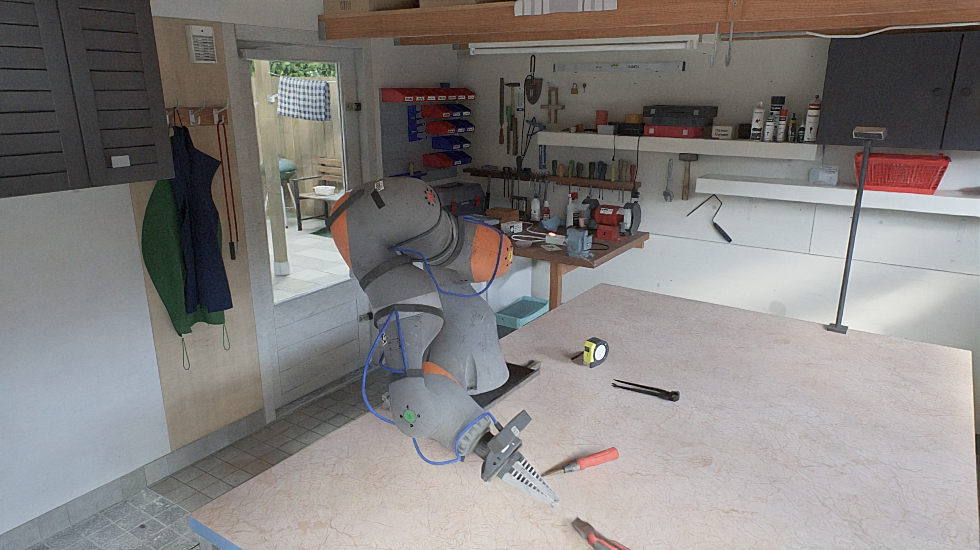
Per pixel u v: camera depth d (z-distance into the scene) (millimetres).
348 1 3221
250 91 3135
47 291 2471
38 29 2011
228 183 3035
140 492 2891
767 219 3481
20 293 2398
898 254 3190
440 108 4104
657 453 1518
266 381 3402
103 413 2719
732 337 2210
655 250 3868
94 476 2731
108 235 2622
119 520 2709
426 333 1260
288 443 3270
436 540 1229
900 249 3180
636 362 2010
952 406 1749
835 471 1454
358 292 3973
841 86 2896
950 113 2710
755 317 2399
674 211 3749
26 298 2416
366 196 1264
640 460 1490
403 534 1245
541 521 1283
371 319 4087
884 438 1590
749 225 3539
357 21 3178
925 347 2135
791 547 1217
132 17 2231
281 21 3141
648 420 1666
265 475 1431
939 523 1288
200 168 2810
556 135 3805
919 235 3124
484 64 4213
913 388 1850
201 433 3125
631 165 3785
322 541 1227
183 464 3063
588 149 3953
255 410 3372
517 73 4097
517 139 4209
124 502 2823
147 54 2290
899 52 2755
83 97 2142
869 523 1285
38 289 2444
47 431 2550
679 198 3715
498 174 4264
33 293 2433
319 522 1279
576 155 4006
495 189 4395
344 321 3912
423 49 4025
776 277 3526
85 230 2548
